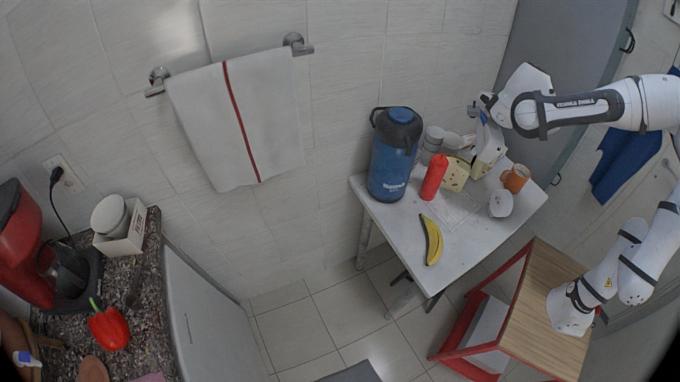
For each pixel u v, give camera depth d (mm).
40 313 256
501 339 484
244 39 431
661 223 199
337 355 995
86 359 232
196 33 378
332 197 901
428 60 674
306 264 1189
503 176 844
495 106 552
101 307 341
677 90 130
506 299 1126
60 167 346
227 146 482
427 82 732
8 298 182
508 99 513
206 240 751
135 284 388
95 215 417
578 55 520
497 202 680
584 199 1014
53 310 264
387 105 722
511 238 1424
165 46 362
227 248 828
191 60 406
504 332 497
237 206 717
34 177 314
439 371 894
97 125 369
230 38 416
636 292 210
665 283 427
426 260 625
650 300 499
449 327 1063
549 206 1278
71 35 240
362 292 1244
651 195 596
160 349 314
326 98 613
